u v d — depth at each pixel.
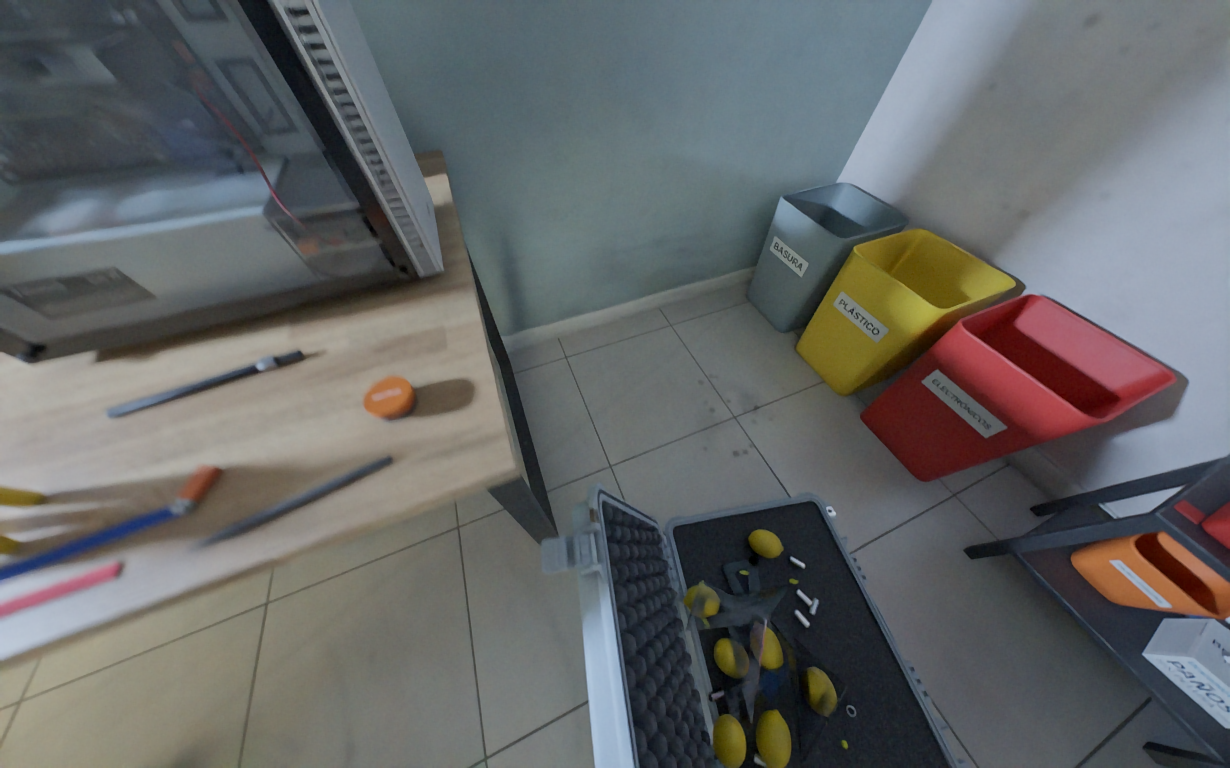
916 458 1.011
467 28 0.638
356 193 0.357
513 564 0.893
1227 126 0.626
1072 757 0.693
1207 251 0.678
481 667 0.770
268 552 0.271
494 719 0.721
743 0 0.768
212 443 0.327
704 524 0.816
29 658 0.244
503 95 0.733
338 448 0.324
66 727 0.710
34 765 0.678
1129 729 0.717
